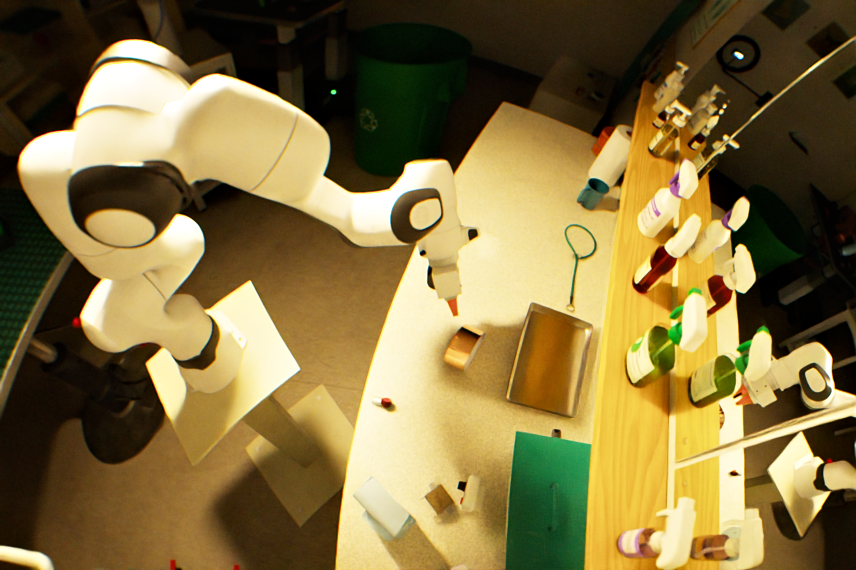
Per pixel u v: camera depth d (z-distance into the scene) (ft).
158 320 0.657
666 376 2.169
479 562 2.464
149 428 2.019
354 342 4.107
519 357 2.754
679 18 3.316
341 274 3.898
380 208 1.132
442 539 2.328
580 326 3.096
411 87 2.561
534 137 2.912
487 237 2.620
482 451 2.548
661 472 2.074
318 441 3.777
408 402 2.244
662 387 2.142
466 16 3.285
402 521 1.836
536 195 2.915
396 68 2.109
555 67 4.743
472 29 3.715
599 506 1.834
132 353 1.654
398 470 2.184
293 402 3.573
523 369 2.769
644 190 2.262
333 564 3.835
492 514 2.554
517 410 2.728
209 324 1.084
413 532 2.214
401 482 2.191
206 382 1.295
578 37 4.599
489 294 2.629
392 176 4.176
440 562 2.303
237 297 1.441
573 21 4.093
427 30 2.201
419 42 2.368
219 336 1.217
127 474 1.791
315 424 3.751
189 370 1.114
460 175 2.442
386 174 4.060
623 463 1.938
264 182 0.510
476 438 2.527
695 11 2.921
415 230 1.297
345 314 3.996
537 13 3.692
